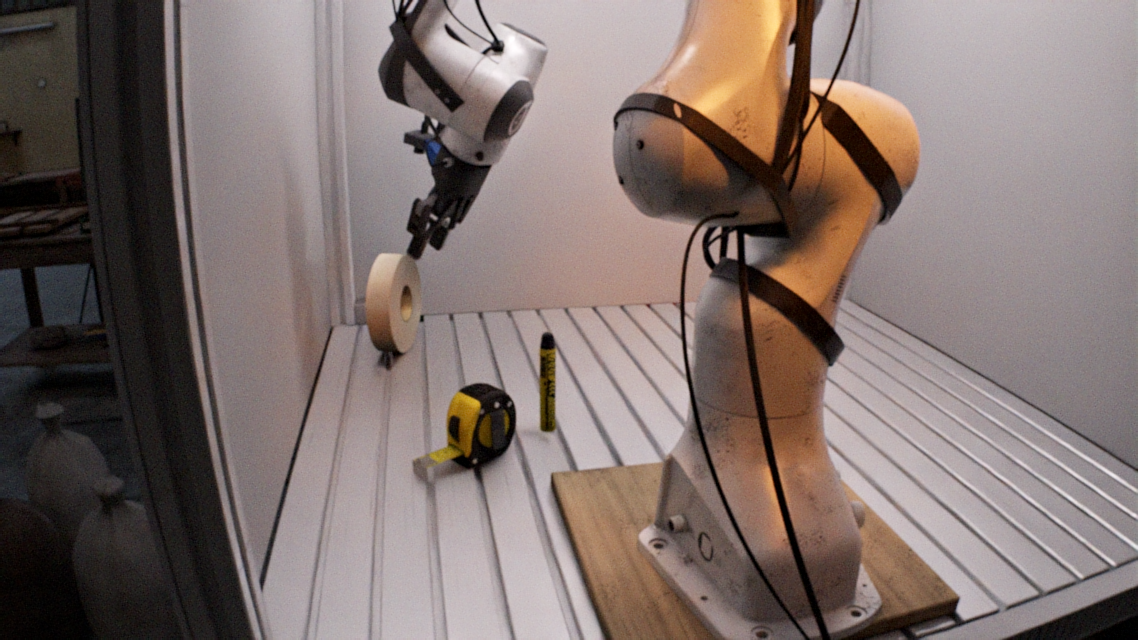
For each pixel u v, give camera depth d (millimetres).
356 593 575
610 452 846
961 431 854
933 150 1116
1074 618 524
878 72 1245
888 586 555
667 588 567
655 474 742
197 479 364
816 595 507
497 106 830
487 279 1289
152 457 355
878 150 505
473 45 1167
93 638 1600
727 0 483
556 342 1169
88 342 3083
